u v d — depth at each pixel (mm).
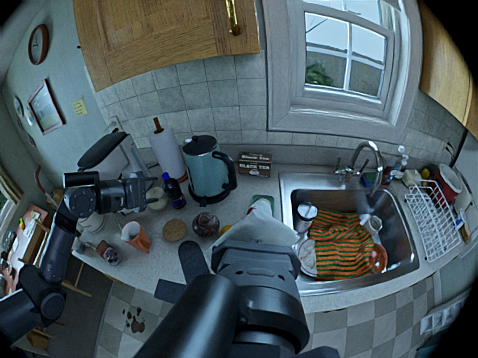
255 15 166
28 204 1100
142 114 673
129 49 221
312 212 603
